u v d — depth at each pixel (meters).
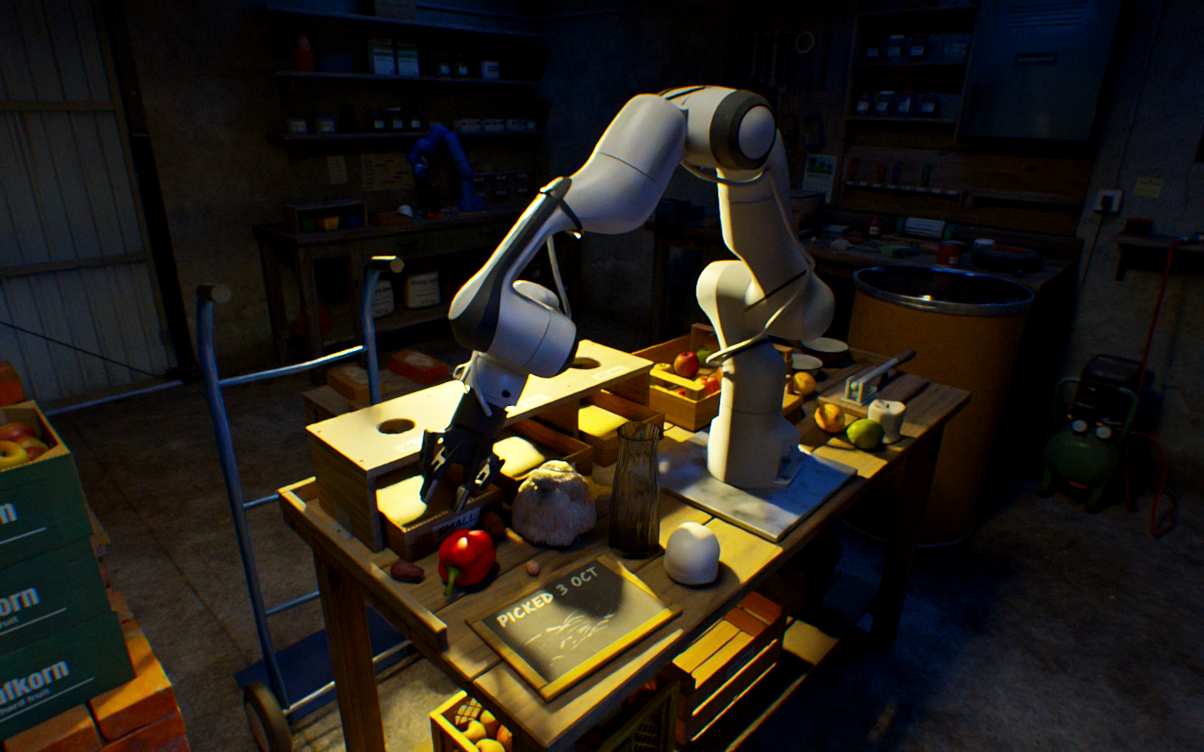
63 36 3.082
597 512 1.183
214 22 3.436
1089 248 2.908
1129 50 2.655
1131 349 2.892
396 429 2.151
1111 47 2.516
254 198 3.798
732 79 3.839
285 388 3.741
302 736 1.672
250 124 3.683
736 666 1.569
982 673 1.891
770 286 1.093
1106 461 2.557
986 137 3.073
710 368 1.828
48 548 1.104
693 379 1.752
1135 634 2.038
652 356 1.789
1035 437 3.240
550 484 1.066
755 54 3.706
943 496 2.366
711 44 3.911
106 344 3.520
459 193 4.600
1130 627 2.067
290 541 2.429
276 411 3.459
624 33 4.310
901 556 1.876
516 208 4.559
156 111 3.359
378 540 1.058
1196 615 2.118
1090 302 2.953
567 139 4.881
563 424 1.345
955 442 2.290
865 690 1.833
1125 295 2.860
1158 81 2.618
